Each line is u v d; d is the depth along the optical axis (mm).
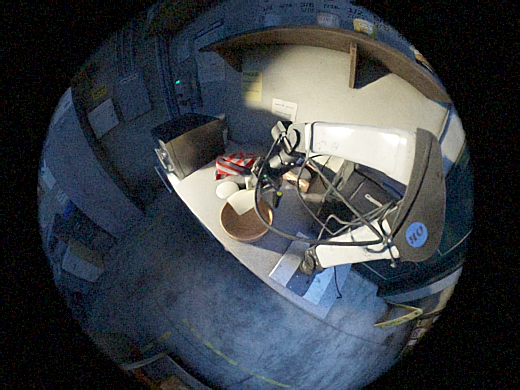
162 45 487
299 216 513
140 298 784
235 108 783
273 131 323
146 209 1530
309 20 143
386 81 173
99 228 864
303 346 622
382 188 195
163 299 858
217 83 705
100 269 742
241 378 361
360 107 332
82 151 401
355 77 250
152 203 1602
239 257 410
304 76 393
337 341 580
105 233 950
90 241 702
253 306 930
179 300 891
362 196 240
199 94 876
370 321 618
